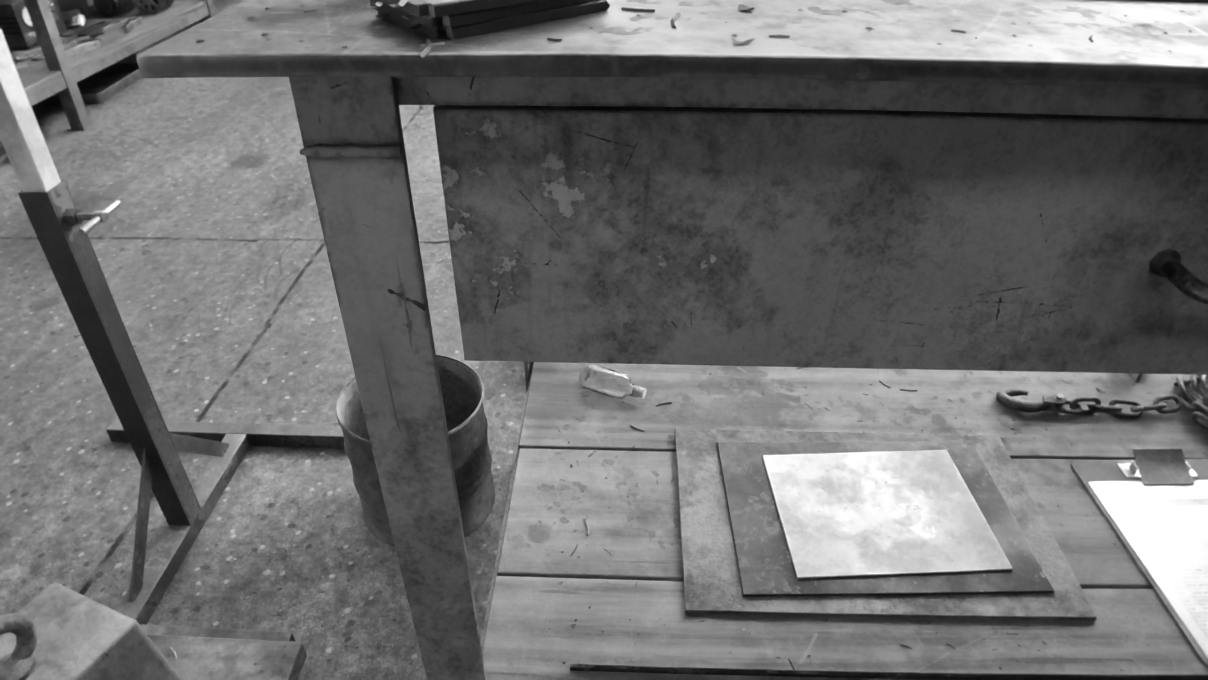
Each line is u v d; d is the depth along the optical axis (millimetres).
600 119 380
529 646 834
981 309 432
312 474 1357
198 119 2896
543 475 1046
